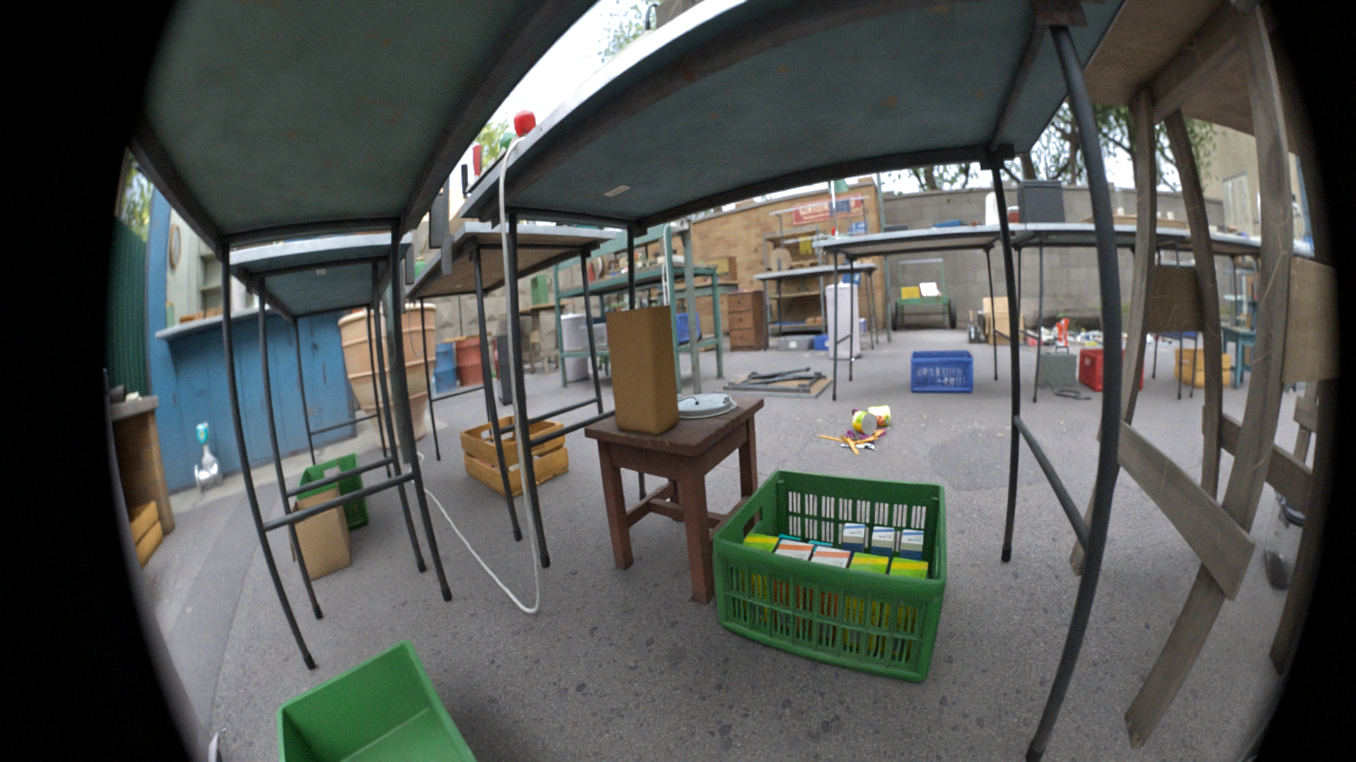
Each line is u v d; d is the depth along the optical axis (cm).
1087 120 18.1
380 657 32.2
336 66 16.5
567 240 114.5
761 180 85.7
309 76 14.7
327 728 19.4
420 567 71.9
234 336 94.9
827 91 46.0
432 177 42.6
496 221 68.4
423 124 33.3
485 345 89.9
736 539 67.7
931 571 64.6
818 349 414.3
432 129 35.2
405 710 33.3
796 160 73.4
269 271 38.9
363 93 22.2
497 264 126.7
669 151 63.5
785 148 66.8
